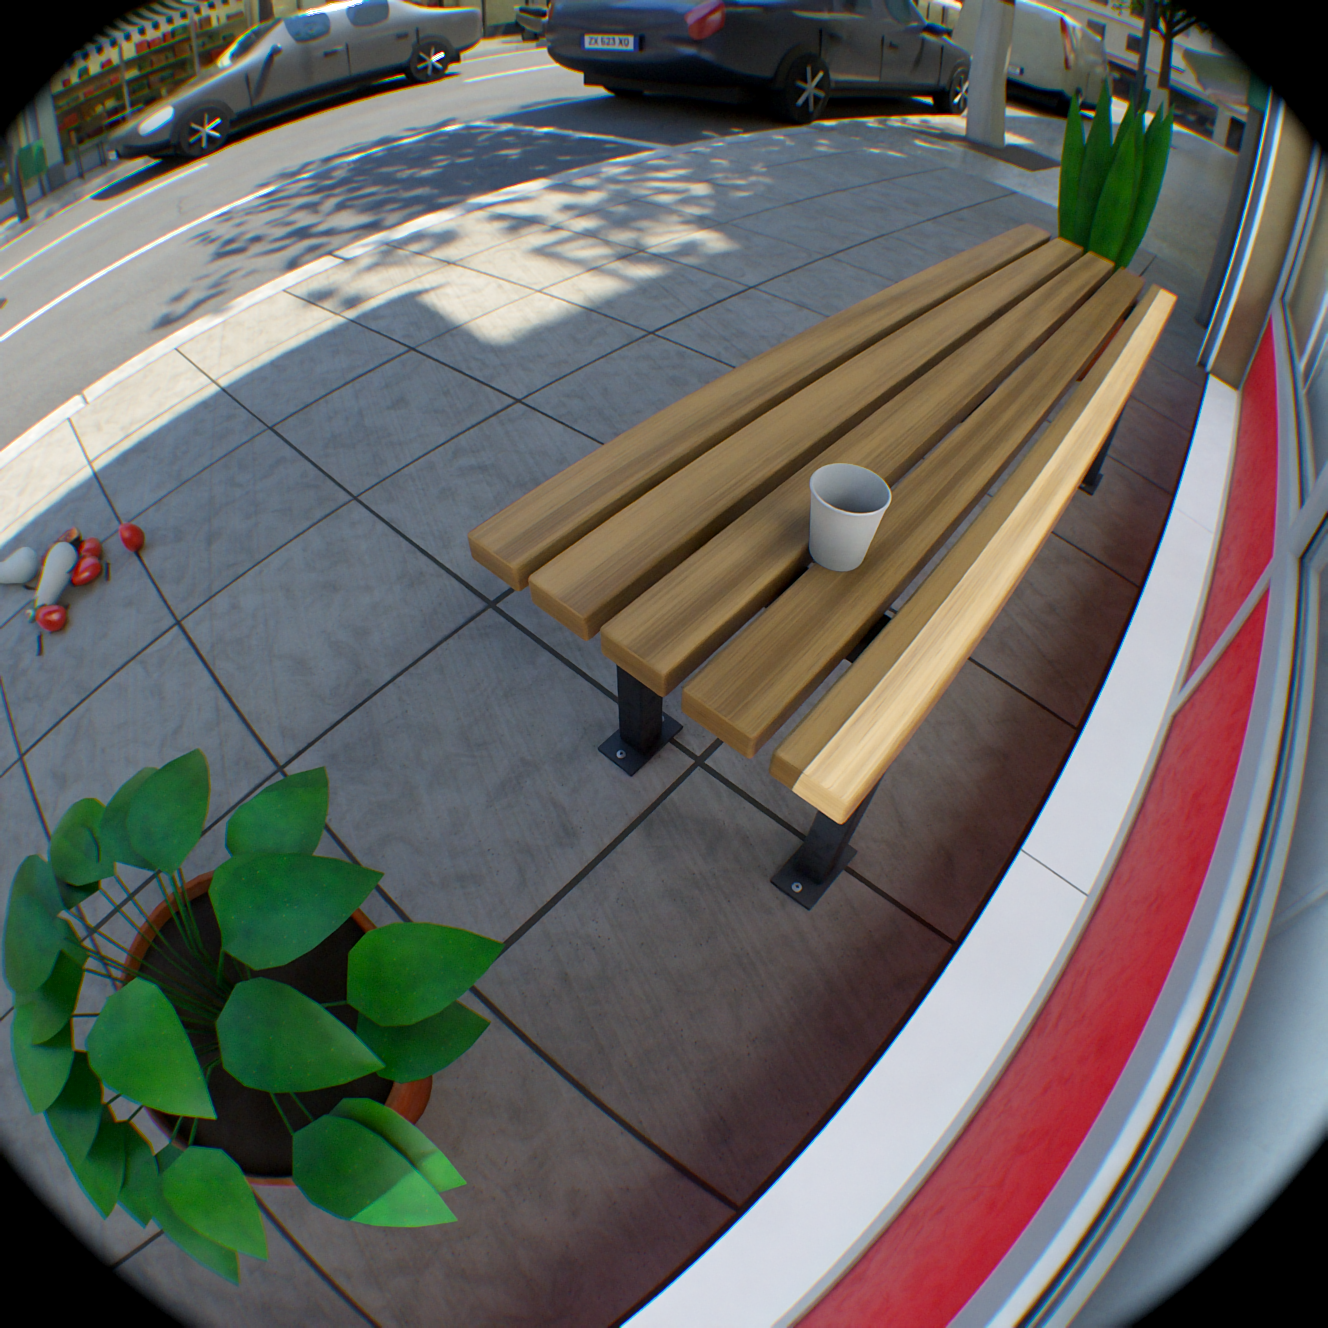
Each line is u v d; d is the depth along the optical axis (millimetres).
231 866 427
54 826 861
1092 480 1374
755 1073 726
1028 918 829
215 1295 472
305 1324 476
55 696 1014
